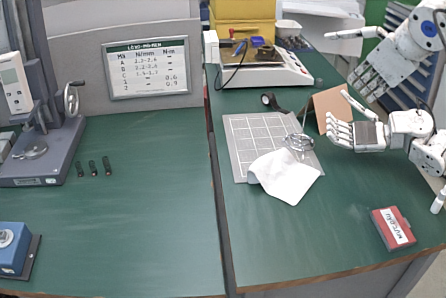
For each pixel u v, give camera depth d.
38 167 0.790
